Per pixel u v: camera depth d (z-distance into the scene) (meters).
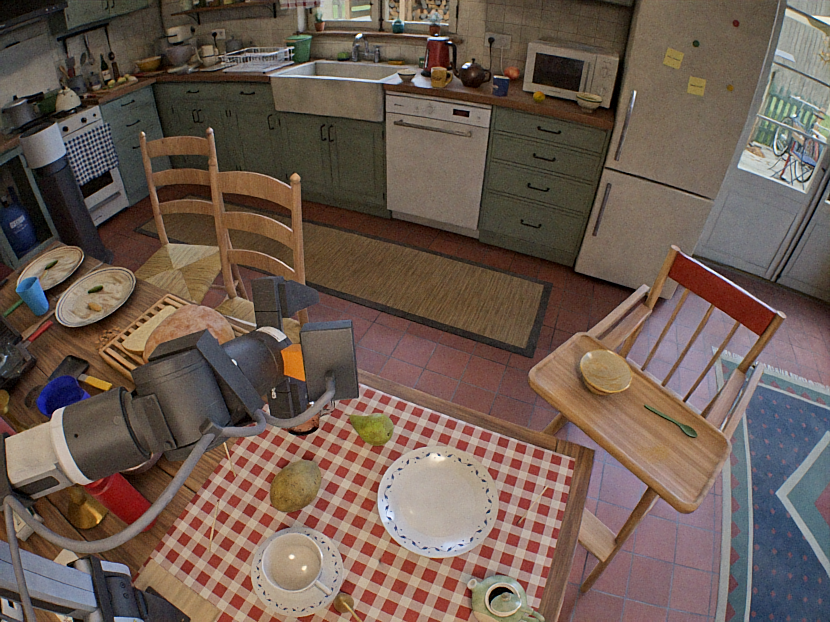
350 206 2.825
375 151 2.434
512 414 1.660
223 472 0.674
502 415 1.657
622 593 1.112
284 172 2.810
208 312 0.812
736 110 1.445
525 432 0.758
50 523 0.550
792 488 1.307
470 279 2.296
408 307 2.117
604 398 0.791
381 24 2.522
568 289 2.264
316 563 0.552
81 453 0.223
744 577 1.077
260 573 0.540
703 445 0.699
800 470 1.363
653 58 1.487
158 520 0.594
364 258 2.418
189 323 0.774
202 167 3.109
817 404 1.620
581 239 2.240
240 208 2.858
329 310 2.094
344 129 2.414
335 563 0.561
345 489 0.667
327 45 2.668
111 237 2.606
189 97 2.706
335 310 2.095
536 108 1.874
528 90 2.020
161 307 0.945
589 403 0.783
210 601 0.508
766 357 1.883
